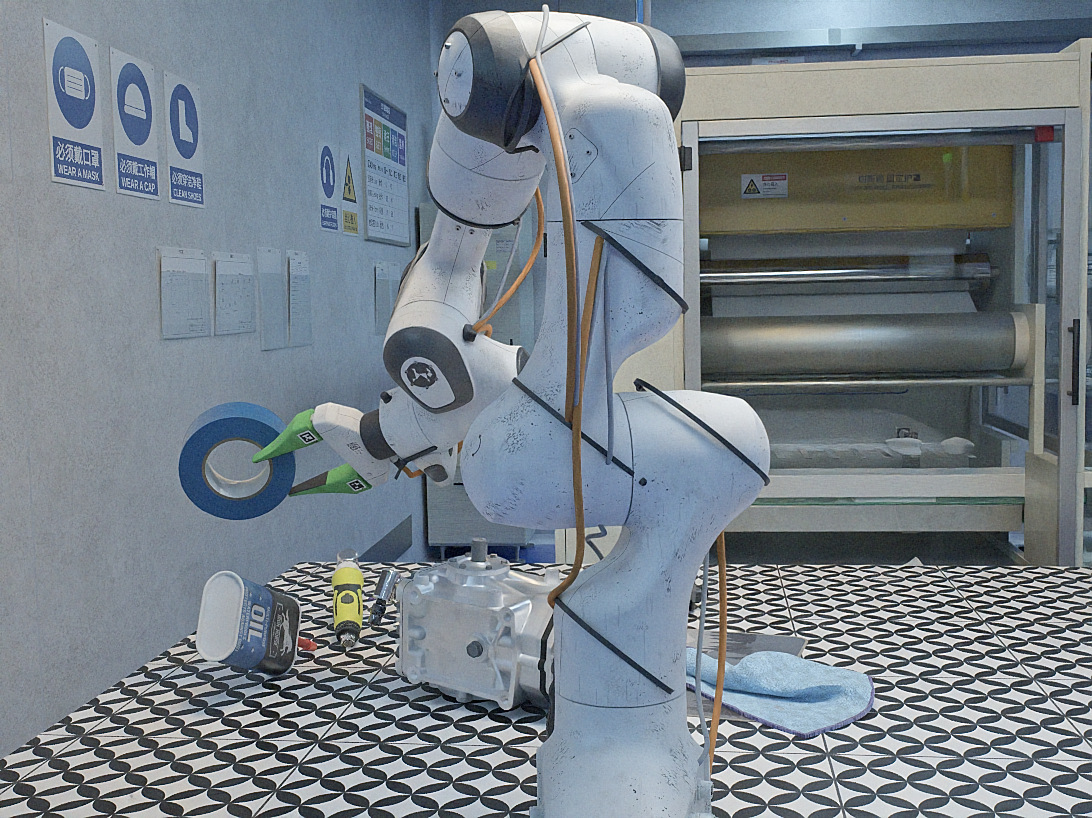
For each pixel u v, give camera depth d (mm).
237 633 1423
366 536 5121
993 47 6313
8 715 2387
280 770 1257
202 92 3402
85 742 1350
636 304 966
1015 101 2350
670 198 974
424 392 1342
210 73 3463
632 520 1010
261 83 3888
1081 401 2385
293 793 1197
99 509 2771
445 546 6334
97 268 2775
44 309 2541
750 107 2402
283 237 4087
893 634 1707
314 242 4436
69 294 2646
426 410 1388
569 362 913
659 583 993
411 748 1311
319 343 4483
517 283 1339
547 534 6774
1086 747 1273
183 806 1172
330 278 4635
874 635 1704
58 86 2602
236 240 3651
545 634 1365
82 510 2692
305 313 4297
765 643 1671
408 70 6031
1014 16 6290
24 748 1335
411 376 1332
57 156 2594
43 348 2535
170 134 3175
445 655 1447
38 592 2504
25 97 2476
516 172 1161
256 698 1488
